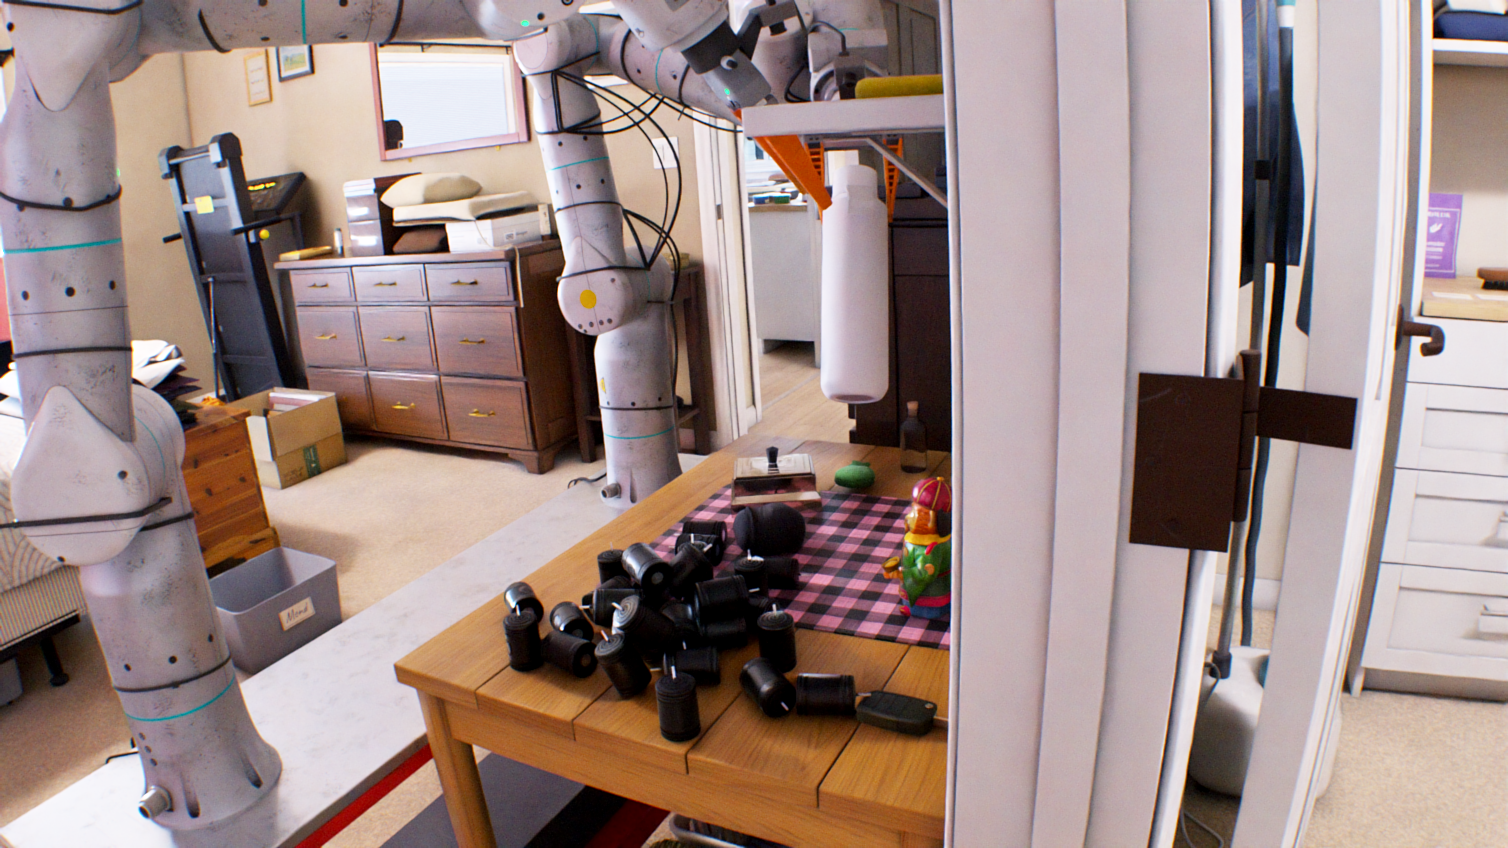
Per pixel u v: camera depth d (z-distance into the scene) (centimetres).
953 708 53.8
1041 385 45.6
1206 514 43.3
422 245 363.9
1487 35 145.2
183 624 79.1
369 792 90.1
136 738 80.0
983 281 45.5
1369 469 72.2
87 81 61.3
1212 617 228.1
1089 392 43.8
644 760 78.5
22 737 195.3
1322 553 49.7
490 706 86.1
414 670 90.5
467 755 95.5
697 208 359.7
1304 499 49.7
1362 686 189.4
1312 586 50.5
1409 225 163.8
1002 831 54.0
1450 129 178.7
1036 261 44.0
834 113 56.6
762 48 114.6
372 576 286.6
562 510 159.7
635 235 149.6
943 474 134.9
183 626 79.1
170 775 80.1
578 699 84.7
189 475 269.4
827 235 95.6
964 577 50.5
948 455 142.5
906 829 68.0
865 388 91.5
